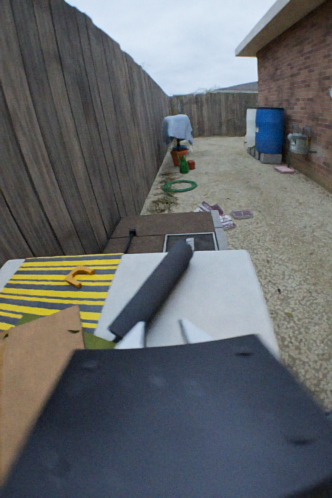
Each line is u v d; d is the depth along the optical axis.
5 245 0.505
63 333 0.237
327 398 0.600
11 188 0.520
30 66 0.477
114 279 0.316
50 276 0.342
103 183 1.217
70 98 0.771
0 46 0.327
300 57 1.883
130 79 1.712
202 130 7.275
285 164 3.327
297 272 1.214
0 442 0.123
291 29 1.746
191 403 0.060
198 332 0.142
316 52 1.517
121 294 0.289
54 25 0.513
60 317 0.260
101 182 1.183
